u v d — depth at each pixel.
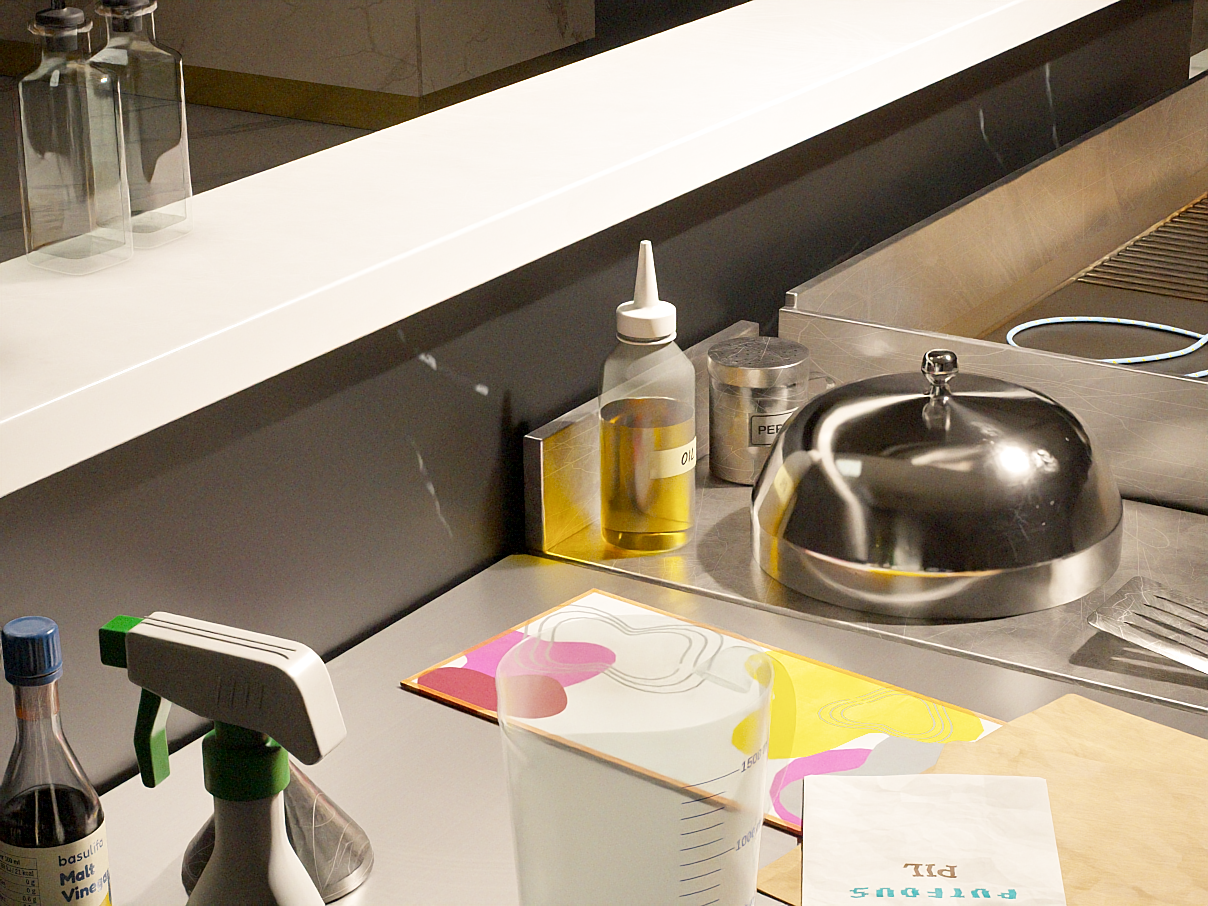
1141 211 2.549
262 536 1.583
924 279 2.186
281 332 1.506
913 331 1.948
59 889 1.269
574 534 1.835
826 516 1.714
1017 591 1.695
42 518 1.421
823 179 2.104
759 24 2.191
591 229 1.762
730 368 1.888
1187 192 2.610
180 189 6.163
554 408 1.830
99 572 1.467
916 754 1.518
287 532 1.603
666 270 1.924
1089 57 2.513
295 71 6.734
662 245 1.913
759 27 2.180
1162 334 2.220
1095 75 2.533
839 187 2.129
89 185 6.207
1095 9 2.413
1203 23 5.428
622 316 1.760
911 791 1.468
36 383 1.382
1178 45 2.702
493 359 1.756
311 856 1.377
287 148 6.504
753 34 2.155
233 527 1.558
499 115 1.911
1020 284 2.338
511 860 1.417
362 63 6.612
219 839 1.055
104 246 1.615
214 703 1.033
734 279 2.011
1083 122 2.529
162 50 6.950
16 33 7.211
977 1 2.267
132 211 5.994
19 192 6.157
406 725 1.567
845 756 1.516
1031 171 2.331
